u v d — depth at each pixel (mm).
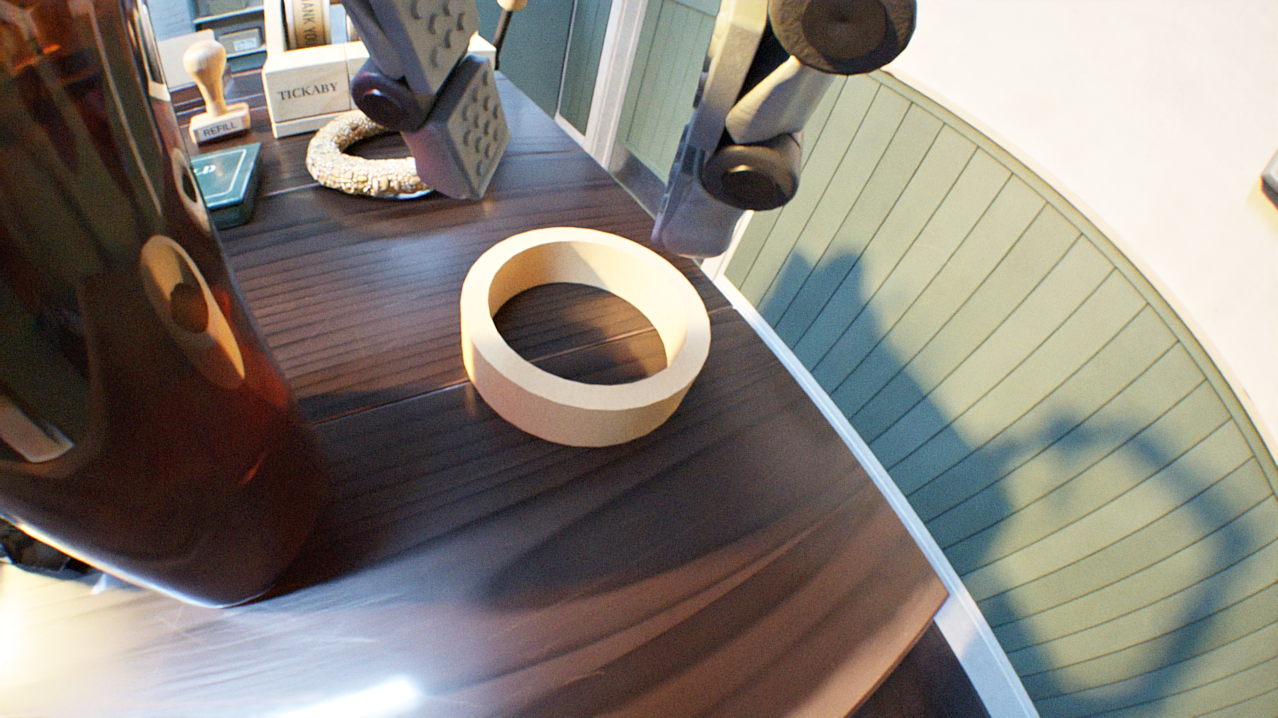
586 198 257
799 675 111
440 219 221
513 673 103
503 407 149
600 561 128
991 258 730
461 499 133
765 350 200
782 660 114
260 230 196
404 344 167
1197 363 356
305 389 146
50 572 79
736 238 1447
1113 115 411
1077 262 559
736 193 55
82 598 79
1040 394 681
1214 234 294
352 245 198
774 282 1339
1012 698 718
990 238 721
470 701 97
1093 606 553
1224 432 307
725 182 53
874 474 1136
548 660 107
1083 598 580
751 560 135
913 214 874
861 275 1054
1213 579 294
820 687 109
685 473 153
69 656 67
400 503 128
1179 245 363
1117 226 470
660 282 184
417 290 186
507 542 127
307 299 172
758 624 121
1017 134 602
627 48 1702
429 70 51
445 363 165
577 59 1948
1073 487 620
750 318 1467
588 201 256
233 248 185
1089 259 534
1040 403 683
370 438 140
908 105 791
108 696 66
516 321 185
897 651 117
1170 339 405
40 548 71
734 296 1514
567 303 197
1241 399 270
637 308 202
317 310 170
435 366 163
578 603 119
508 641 109
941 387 911
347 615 104
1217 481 317
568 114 2176
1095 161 475
